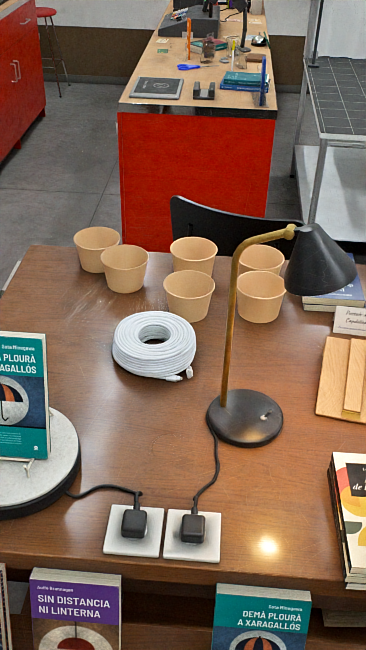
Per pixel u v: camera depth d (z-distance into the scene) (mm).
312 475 1055
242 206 2771
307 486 1036
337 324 1367
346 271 879
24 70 4369
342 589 915
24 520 971
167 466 1063
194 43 3215
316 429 1140
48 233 3487
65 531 957
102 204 3788
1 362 936
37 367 935
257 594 913
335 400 1178
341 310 1356
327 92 3178
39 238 3440
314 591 924
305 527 973
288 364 1284
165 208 2806
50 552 928
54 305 1430
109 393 1203
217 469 1052
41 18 5453
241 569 913
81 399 1188
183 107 2525
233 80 2677
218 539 942
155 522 964
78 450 1042
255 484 1037
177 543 935
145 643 1057
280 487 1033
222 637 943
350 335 1366
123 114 2564
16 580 1040
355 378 1198
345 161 3826
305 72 3755
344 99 3092
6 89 4041
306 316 1419
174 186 2738
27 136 4653
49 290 1479
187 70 2927
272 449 1099
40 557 927
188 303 1346
